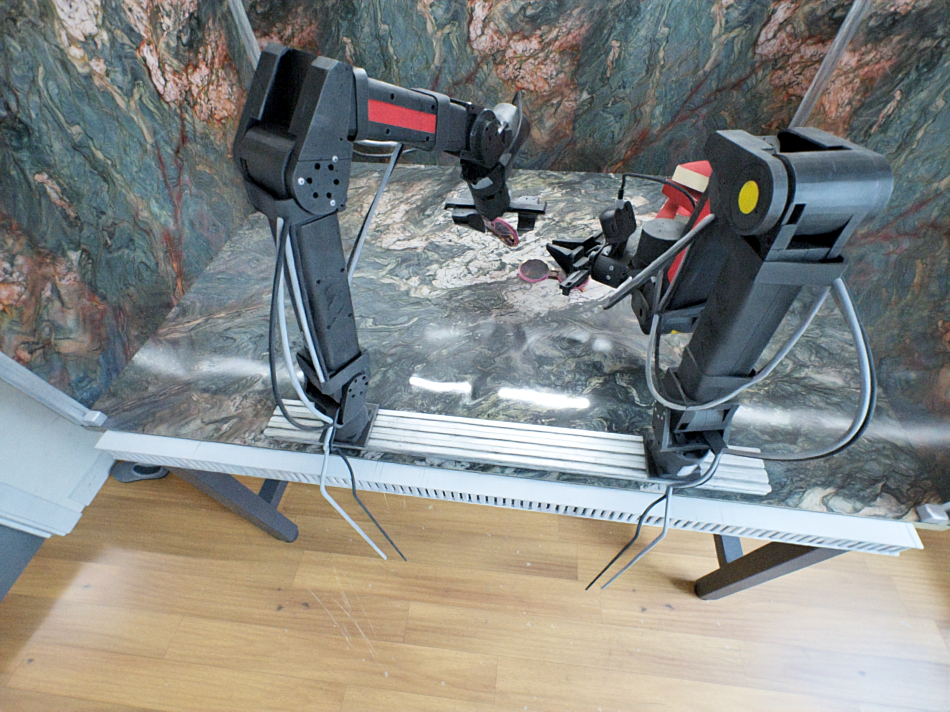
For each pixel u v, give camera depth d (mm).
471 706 1008
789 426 628
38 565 1226
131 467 1352
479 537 1245
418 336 755
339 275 440
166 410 671
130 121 700
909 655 1048
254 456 621
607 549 1216
